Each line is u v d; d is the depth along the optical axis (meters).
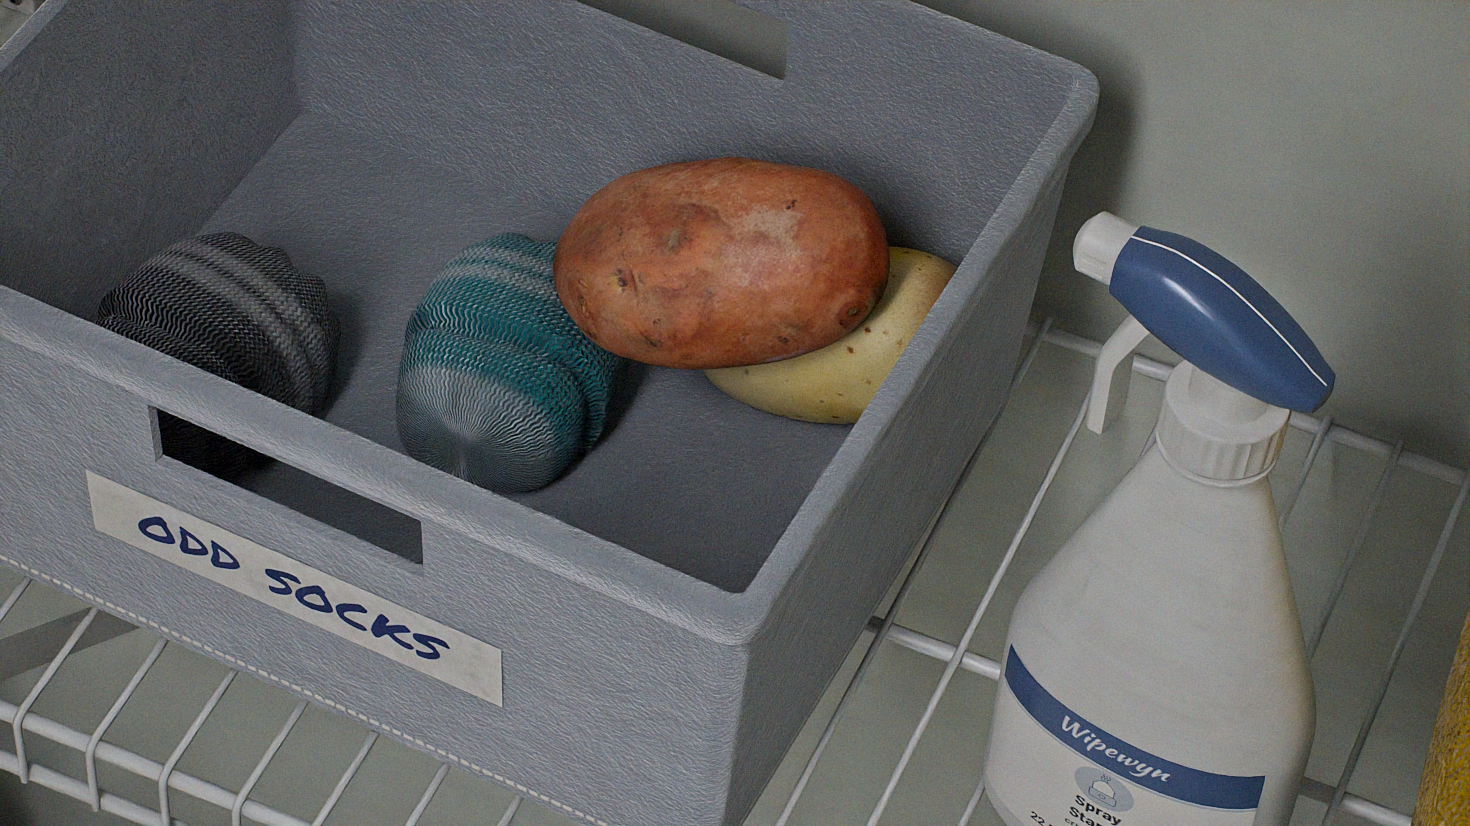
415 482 1.043
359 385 1.255
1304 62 1.182
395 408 1.249
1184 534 1.033
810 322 1.164
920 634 1.211
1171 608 1.048
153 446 1.100
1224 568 1.034
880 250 1.167
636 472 1.237
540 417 1.192
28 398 1.113
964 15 1.227
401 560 1.087
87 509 1.145
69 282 1.225
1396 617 1.347
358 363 1.261
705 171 1.174
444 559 1.070
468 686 1.114
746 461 1.243
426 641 1.106
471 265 1.216
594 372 1.204
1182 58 1.201
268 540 1.108
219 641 1.167
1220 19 1.183
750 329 1.165
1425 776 1.067
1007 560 1.229
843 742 1.539
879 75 1.201
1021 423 1.356
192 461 1.198
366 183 1.317
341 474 1.056
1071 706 1.089
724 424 1.253
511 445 1.195
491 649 1.092
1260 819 1.097
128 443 1.105
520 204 1.314
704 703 1.061
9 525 1.175
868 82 1.205
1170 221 1.254
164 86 1.237
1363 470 1.301
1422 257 1.219
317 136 1.331
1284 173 1.218
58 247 1.210
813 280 1.157
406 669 1.126
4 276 1.184
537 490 1.229
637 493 1.231
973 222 1.224
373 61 1.305
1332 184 1.213
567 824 1.668
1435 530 1.307
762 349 1.172
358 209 1.308
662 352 1.174
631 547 1.216
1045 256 1.290
